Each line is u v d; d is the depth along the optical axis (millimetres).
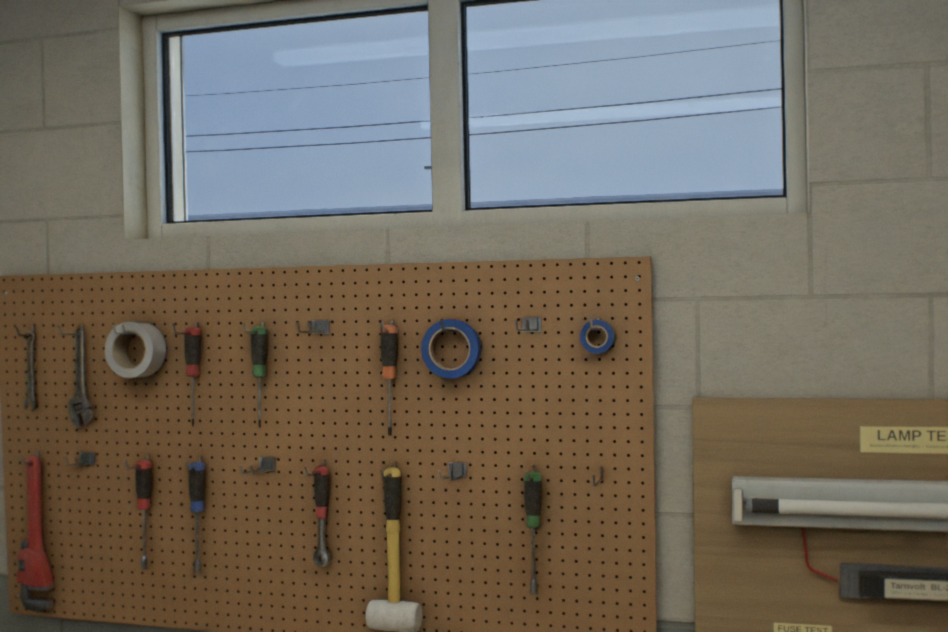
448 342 1992
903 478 1778
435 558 2014
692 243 1884
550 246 1956
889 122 1785
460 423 1991
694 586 1884
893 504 1720
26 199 2272
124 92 2210
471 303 1977
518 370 1956
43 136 2255
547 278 1935
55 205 2252
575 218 2028
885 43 1783
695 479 1875
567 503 1939
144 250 2195
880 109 1789
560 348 1933
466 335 1945
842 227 1813
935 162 1767
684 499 1903
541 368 1944
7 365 2272
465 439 1989
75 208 2238
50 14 2240
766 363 1856
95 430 2215
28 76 2261
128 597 2207
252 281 2101
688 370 1894
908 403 1772
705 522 1873
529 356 1950
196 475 2113
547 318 1938
